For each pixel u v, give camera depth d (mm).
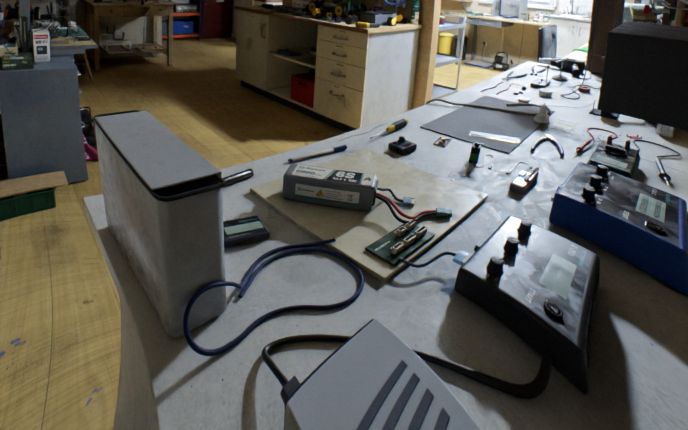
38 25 2636
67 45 2159
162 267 319
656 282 425
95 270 1295
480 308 370
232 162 2451
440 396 248
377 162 763
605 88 434
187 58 5371
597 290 385
